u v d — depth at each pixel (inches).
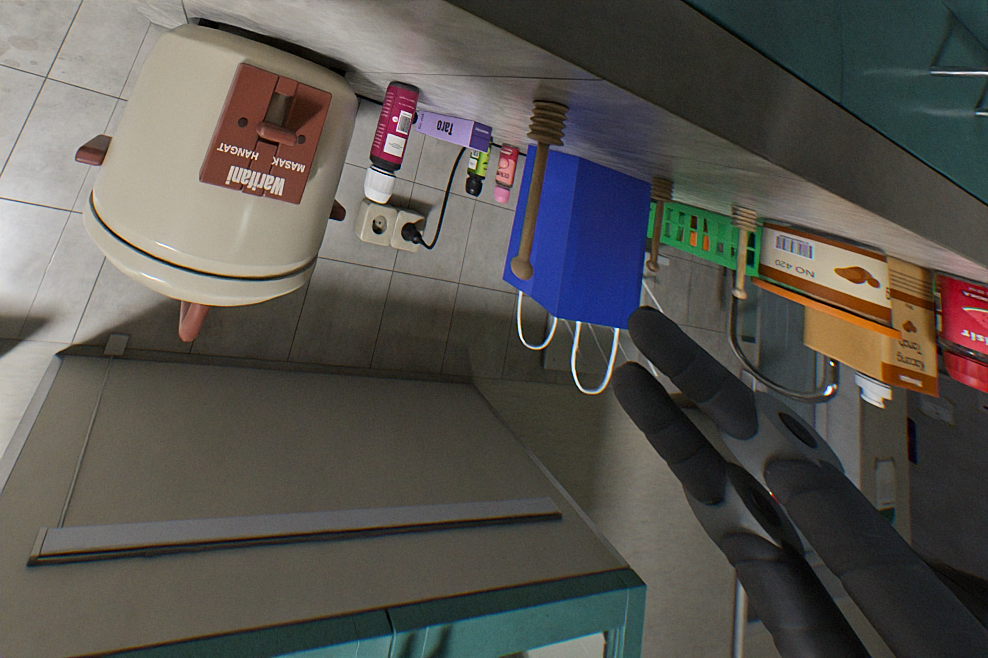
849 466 55.90
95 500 15.33
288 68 12.01
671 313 41.85
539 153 8.42
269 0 7.71
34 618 11.84
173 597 13.31
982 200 12.44
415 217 29.23
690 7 6.73
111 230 11.08
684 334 3.89
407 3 5.21
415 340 29.74
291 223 11.70
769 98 7.47
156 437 18.64
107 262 22.55
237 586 14.16
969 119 12.59
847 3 9.58
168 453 18.08
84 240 22.23
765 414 3.30
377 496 19.37
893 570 2.57
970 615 2.41
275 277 11.61
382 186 12.41
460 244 32.16
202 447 18.90
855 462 55.59
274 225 11.28
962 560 110.47
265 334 25.56
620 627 18.71
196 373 23.32
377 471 20.77
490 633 15.82
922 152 10.64
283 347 25.92
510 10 5.05
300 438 21.22
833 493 2.90
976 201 11.82
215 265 10.48
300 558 15.67
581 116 8.94
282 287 11.65
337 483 19.35
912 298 16.94
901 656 2.45
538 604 16.89
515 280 20.03
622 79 5.80
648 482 38.41
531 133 8.54
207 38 12.31
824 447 3.19
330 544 16.53
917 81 11.01
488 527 19.68
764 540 3.08
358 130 29.54
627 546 36.53
